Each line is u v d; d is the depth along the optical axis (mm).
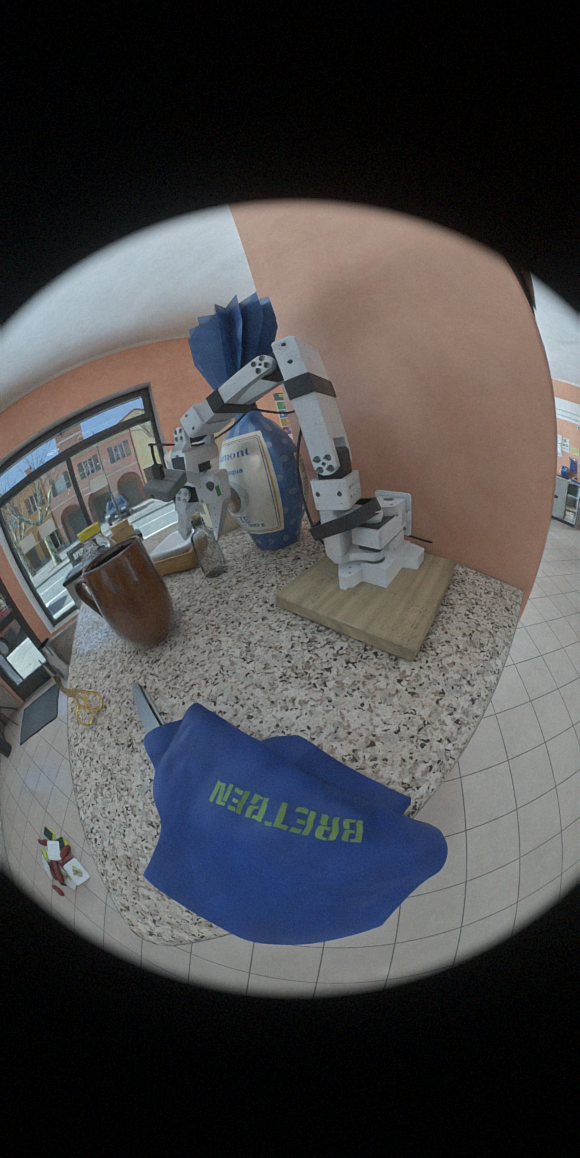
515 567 221
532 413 105
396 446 273
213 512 306
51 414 920
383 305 121
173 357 1427
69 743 153
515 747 736
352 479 207
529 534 186
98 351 810
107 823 90
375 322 151
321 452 183
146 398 1624
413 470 276
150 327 892
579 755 432
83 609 406
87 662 260
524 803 465
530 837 285
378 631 201
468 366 125
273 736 161
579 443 1444
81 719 180
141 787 126
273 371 153
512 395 111
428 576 246
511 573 230
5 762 704
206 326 171
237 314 148
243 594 317
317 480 203
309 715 171
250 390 194
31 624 1509
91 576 188
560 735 614
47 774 827
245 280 621
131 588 214
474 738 893
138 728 174
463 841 479
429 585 234
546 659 1030
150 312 661
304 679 199
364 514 211
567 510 2302
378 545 222
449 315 85
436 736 132
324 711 171
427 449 241
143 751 154
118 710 191
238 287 707
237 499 334
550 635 1147
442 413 194
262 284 160
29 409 682
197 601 326
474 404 155
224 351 199
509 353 75
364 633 208
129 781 129
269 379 166
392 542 254
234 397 178
